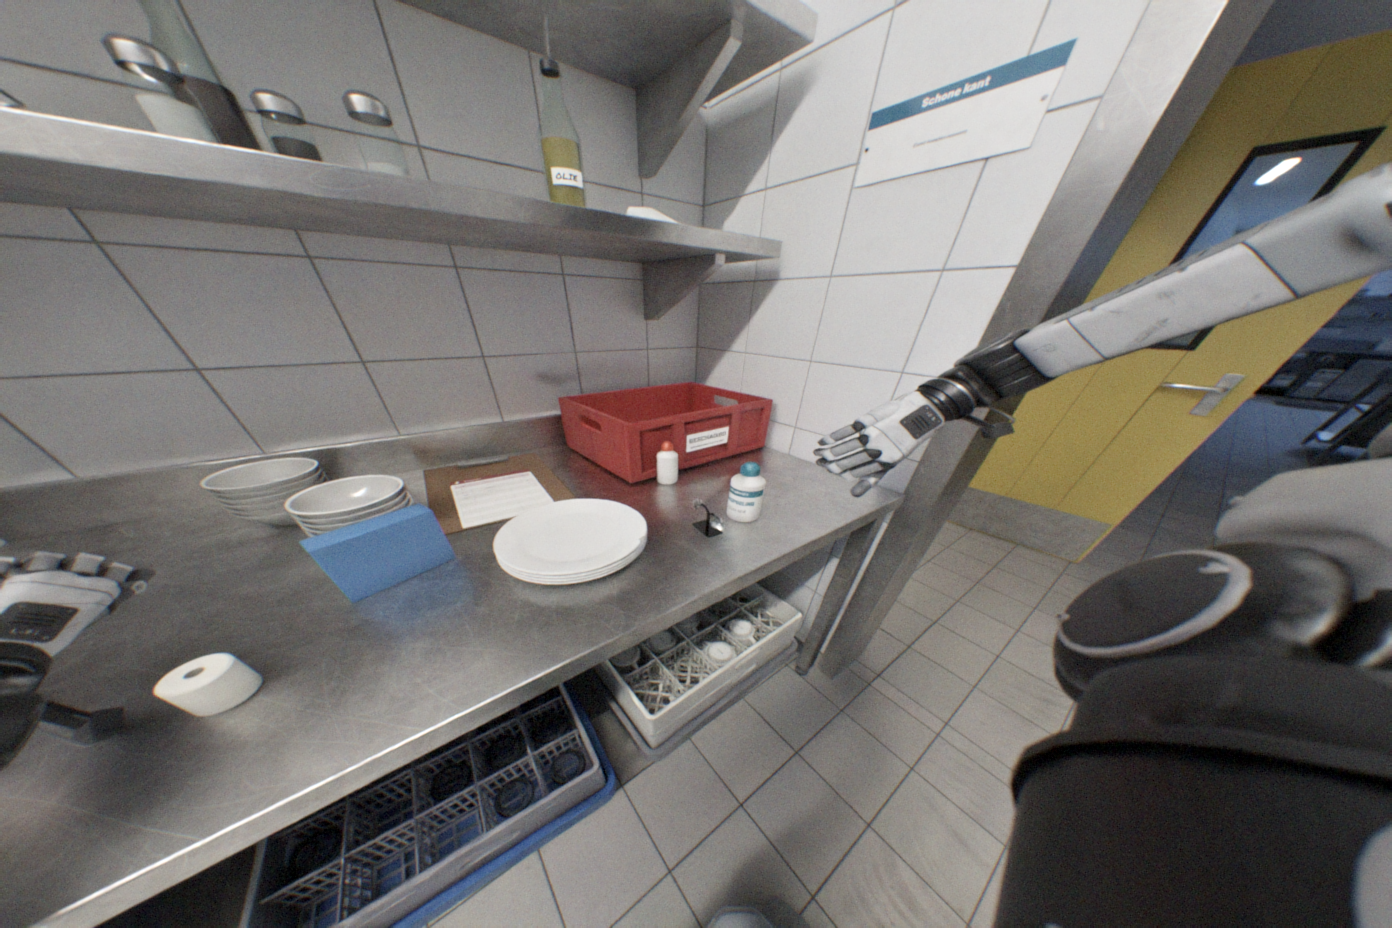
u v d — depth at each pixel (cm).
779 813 85.8
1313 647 8.9
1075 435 156.0
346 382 68.0
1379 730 6.8
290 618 42.1
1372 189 19.4
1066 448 159.7
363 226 51.5
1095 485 158.2
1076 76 42.2
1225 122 106.2
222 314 55.8
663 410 106.3
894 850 80.4
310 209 42.7
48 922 21.5
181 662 36.8
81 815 25.8
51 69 40.5
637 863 77.6
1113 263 130.4
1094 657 12.7
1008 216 50.4
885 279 64.6
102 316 50.1
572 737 79.6
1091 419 150.7
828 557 99.8
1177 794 6.8
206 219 49.2
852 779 92.3
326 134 52.7
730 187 81.0
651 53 59.3
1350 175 97.7
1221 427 405.1
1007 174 49.1
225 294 55.0
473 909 71.2
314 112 51.2
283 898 59.2
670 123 66.1
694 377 113.9
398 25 51.4
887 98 55.5
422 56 53.9
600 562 47.6
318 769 28.6
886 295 65.4
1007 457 175.7
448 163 61.0
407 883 56.4
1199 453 324.3
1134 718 9.1
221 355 57.9
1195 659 9.7
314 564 50.9
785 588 119.0
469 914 70.6
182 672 31.3
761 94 69.0
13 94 40.0
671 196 83.1
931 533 85.1
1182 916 5.5
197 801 26.6
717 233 63.2
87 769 28.3
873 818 85.4
